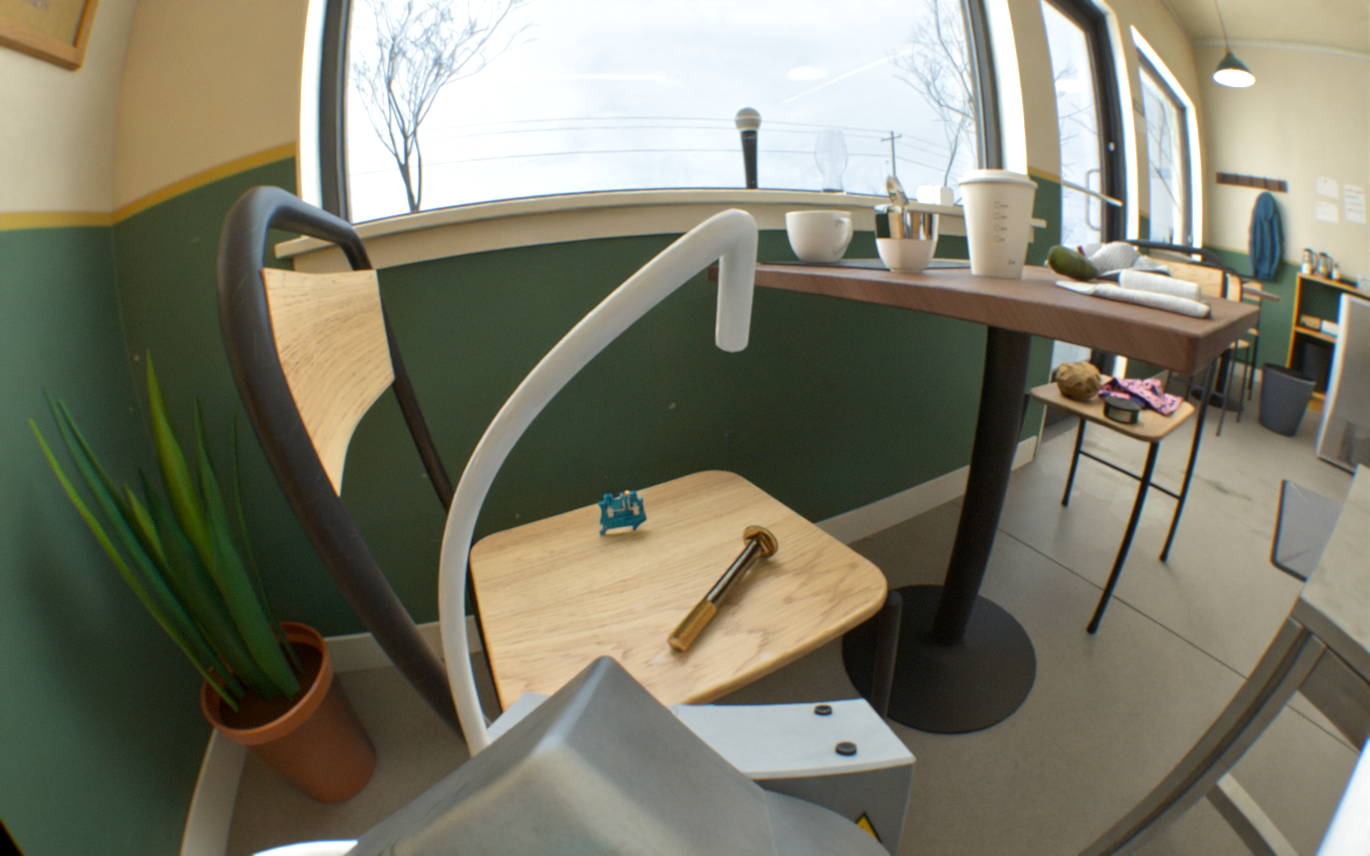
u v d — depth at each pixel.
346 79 0.606
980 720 0.629
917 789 0.542
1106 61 1.360
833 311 0.992
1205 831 0.227
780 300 0.936
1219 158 1.971
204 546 0.443
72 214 0.259
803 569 0.464
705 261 0.067
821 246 0.628
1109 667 0.644
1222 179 1.989
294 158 0.528
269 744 0.383
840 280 0.459
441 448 0.764
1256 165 1.654
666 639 0.384
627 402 0.875
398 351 0.457
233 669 0.437
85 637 0.226
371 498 0.733
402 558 0.783
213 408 0.567
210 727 0.435
